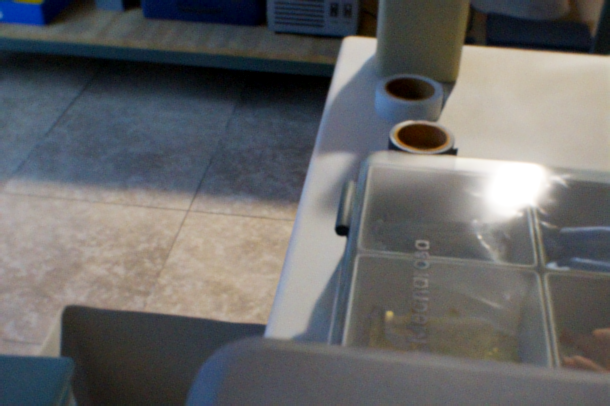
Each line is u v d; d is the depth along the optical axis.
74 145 1.925
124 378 1.088
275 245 1.637
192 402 0.147
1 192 1.756
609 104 0.644
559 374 0.154
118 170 1.843
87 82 2.194
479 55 0.712
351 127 0.599
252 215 1.719
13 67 2.252
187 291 1.513
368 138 0.586
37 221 1.674
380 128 0.599
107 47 1.971
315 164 0.556
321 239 0.486
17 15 1.989
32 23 1.999
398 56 0.652
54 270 1.549
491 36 1.932
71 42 1.974
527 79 0.676
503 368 0.155
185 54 1.958
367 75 0.671
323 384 0.149
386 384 0.149
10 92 2.131
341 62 0.691
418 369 0.153
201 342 1.025
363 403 0.145
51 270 1.549
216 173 1.847
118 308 1.469
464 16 0.626
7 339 1.395
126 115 2.053
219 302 1.492
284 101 2.145
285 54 1.926
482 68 0.690
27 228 1.654
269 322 0.430
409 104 0.592
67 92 2.143
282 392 0.147
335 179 0.540
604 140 0.597
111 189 1.780
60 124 2.004
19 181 1.792
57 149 1.908
